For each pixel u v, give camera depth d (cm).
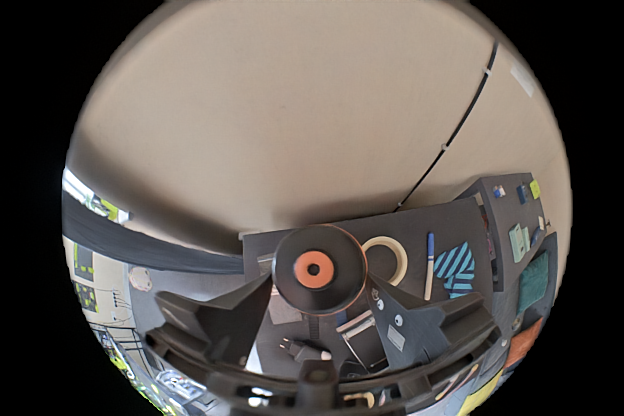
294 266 9.4
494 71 6.1
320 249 9.6
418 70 11.5
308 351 22.1
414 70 11.6
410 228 31.1
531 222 22.4
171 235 53.2
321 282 8.0
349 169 29.9
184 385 33.2
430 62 10.0
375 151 25.6
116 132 8.3
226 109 14.7
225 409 52.3
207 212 38.2
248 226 52.3
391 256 29.6
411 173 33.2
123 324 59.4
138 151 13.9
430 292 25.0
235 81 11.8
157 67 5.9
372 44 9.5
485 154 25.6
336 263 9.3
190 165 21.3
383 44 9.3
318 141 22.4
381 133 21.7
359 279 9.1
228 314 5.8
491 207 28.2
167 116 12.0
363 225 32.3
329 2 5.4
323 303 8.7
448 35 5.6
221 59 9.0
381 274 28.6
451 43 6.4
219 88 11.9
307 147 23.3
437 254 28.4
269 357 23.7
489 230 60.2
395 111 17.8
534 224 21.5
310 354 21.8
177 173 21.9
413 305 6.2
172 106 11.2
